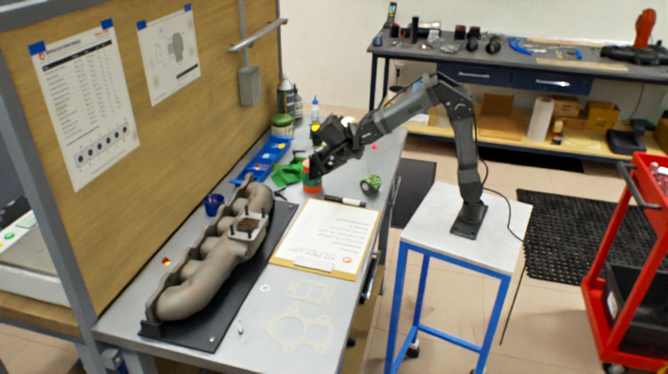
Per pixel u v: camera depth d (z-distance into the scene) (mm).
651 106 3711
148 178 1139
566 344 2089
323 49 4174
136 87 1043
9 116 737
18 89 752
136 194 1102
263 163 1615
